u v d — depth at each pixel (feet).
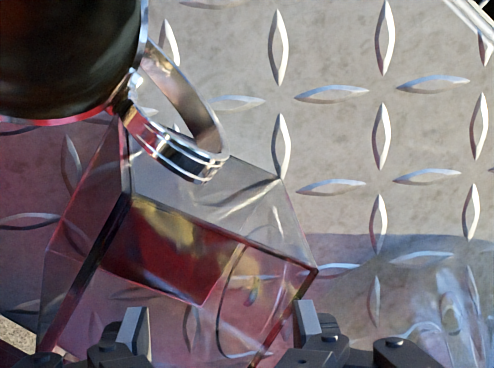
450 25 1.197
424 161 1.293
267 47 1.171
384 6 1.169
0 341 1.274
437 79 1.233
